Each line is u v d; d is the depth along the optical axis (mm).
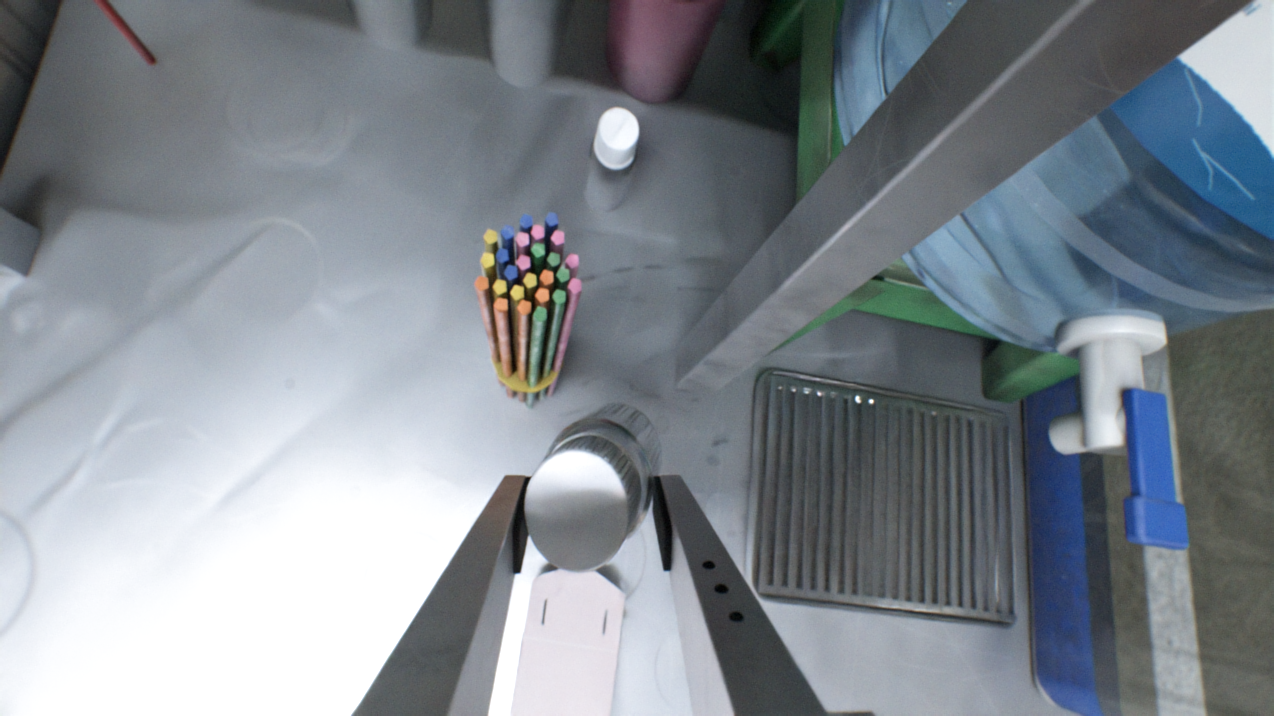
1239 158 201
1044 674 475
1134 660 409
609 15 482
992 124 160
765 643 104
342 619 406
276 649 395
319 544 412
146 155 439
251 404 420
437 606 113
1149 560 408
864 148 212
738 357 379
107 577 386
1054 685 466
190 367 418
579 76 516
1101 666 431
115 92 443
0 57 428
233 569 399
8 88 437
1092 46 134
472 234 473
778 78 554
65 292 412
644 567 449
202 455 409
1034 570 496
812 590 445
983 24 156
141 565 391
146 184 435
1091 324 294
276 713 389
